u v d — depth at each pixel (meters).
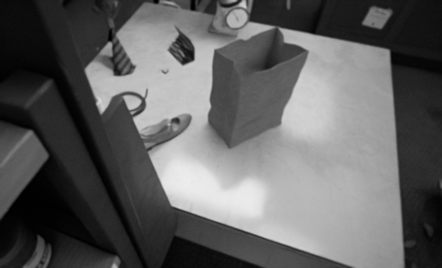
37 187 0.440
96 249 0.435
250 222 0.955
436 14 2.158
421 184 1.827
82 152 0.262
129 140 0.377
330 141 1.151
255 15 3.000
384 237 0.922
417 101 2.262
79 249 0.435
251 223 0.953
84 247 0.437
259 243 1.380
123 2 3.164
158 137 1.103
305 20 2.944
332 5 2.359
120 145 0.356
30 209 0.473
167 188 1.031
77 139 0.249
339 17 2.415
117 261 0.438
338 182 1.042
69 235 0.460
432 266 1.533
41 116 0.200
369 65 1.429
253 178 1.054
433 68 2.445
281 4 3.130
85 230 0.453
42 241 0.395
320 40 1.552
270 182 1.044
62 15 0.182
